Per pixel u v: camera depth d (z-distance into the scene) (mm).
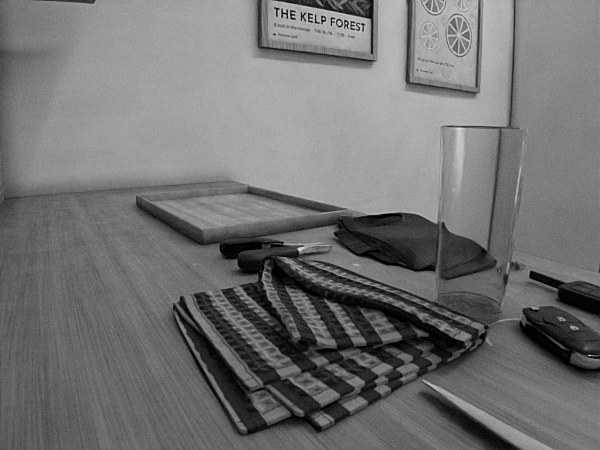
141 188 1084
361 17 1395
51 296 358
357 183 1529
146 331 301
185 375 246
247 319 301
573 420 197
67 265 447
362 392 226
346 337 265
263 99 1266
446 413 211
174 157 1151
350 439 193
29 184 961
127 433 193
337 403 217
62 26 933
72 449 178
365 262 472
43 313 323
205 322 295
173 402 219
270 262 371
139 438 190
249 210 748
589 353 240
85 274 419
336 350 258
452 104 1742
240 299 337
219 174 1233
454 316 283
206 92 1166
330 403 217
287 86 1302
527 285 396
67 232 598
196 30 1116
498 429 185
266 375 230
